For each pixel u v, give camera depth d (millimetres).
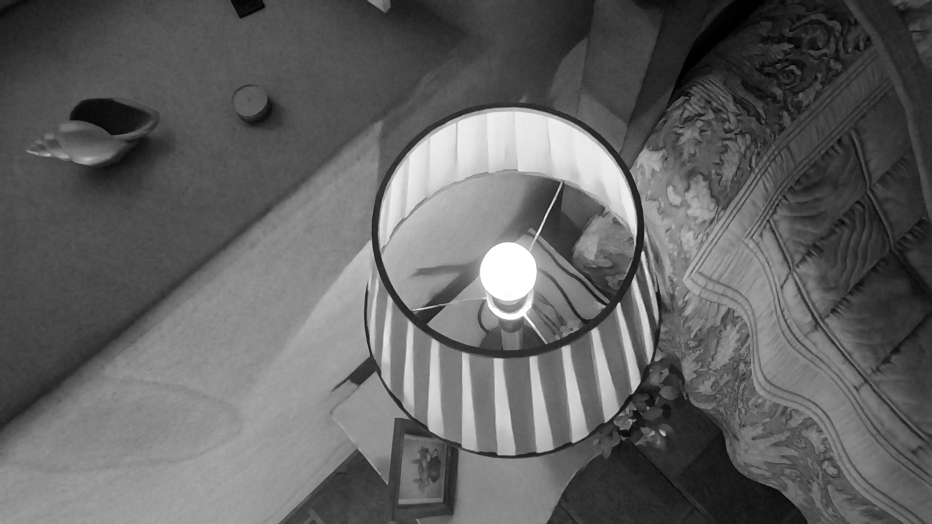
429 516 962
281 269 690
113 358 609
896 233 973
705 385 1188
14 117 679
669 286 997
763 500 1623
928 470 963
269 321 758
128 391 650
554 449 681
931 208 820
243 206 640
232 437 941
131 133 642
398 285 983
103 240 635
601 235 1099
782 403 1042
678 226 918
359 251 796
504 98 786
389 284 490
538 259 1167
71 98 684
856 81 848
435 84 680
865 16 718
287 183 646
